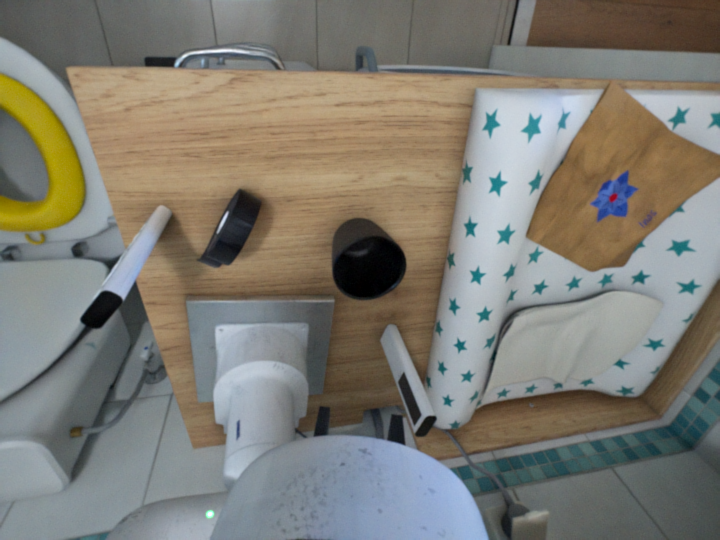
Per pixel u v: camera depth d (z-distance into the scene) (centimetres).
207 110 38.6
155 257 45.9
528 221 46.3
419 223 50.9
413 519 8.3
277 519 8.2
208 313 49.9
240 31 108.9
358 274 48.4
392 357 55.8
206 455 65.8
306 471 9.3
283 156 42.6
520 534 49.8
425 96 42.3
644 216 51.0
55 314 70.7
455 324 54.4
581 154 46.6
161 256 46.0
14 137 92.1
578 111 43.8
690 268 57.9
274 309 51.7
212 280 49.2
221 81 37.5
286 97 39.5
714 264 56.7
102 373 72.1
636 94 45.1
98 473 62.4
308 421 68.4
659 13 130.1
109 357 75.3
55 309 71.7
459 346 55.6
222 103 38.6
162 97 37.2
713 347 64.6
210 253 38.7
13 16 97.2
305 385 50.1
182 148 40.0
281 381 47.6
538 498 61.4
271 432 40.6
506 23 122.1
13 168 92.2
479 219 45.4
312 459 9.6
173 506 33.2
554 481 64.0
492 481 63.7
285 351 49.2
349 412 69.4
